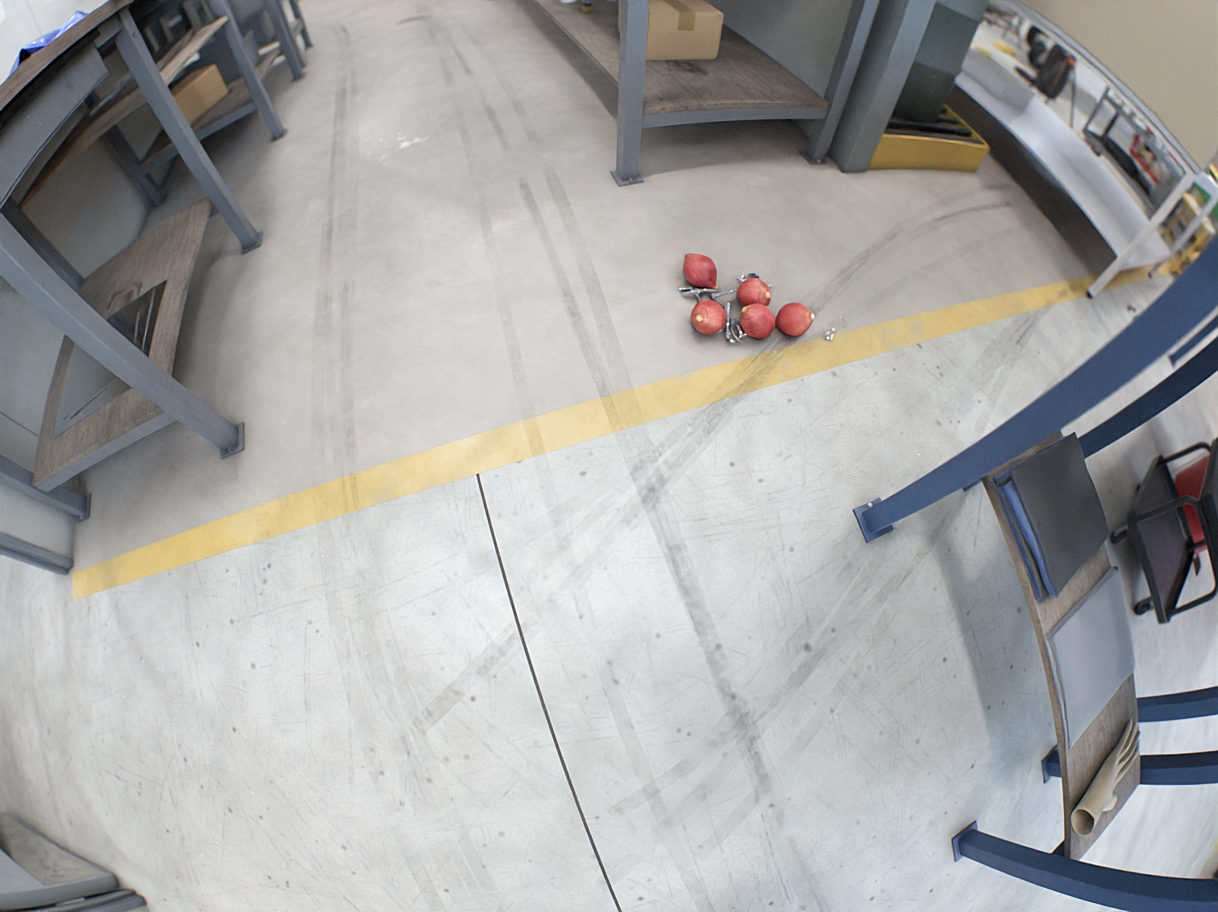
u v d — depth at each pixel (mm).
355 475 875
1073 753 370
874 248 1083
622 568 807
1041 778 579
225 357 996
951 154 1187
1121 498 803
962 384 931
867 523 810
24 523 637
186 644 743
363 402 933
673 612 778
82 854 463
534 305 1009
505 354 965
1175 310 180
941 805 603
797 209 1129
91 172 914
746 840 623
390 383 947
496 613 782
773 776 665
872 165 1211
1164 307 192
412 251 1085
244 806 625
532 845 632
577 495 855
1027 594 482
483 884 600
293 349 991
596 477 867
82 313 450
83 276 951
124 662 713
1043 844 503
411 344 981
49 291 370
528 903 587
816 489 849
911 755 653
